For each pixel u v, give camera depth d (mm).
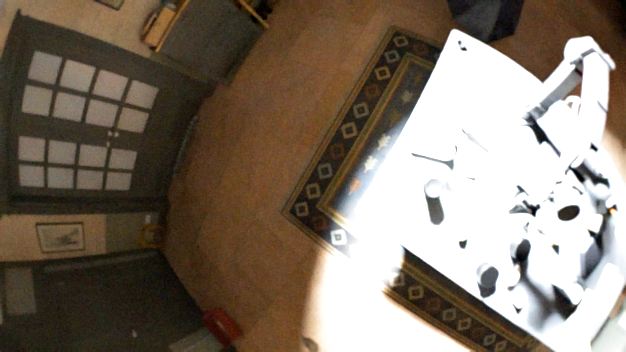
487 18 832
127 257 2090
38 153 774
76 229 1347
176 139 2300
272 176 1795
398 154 658
